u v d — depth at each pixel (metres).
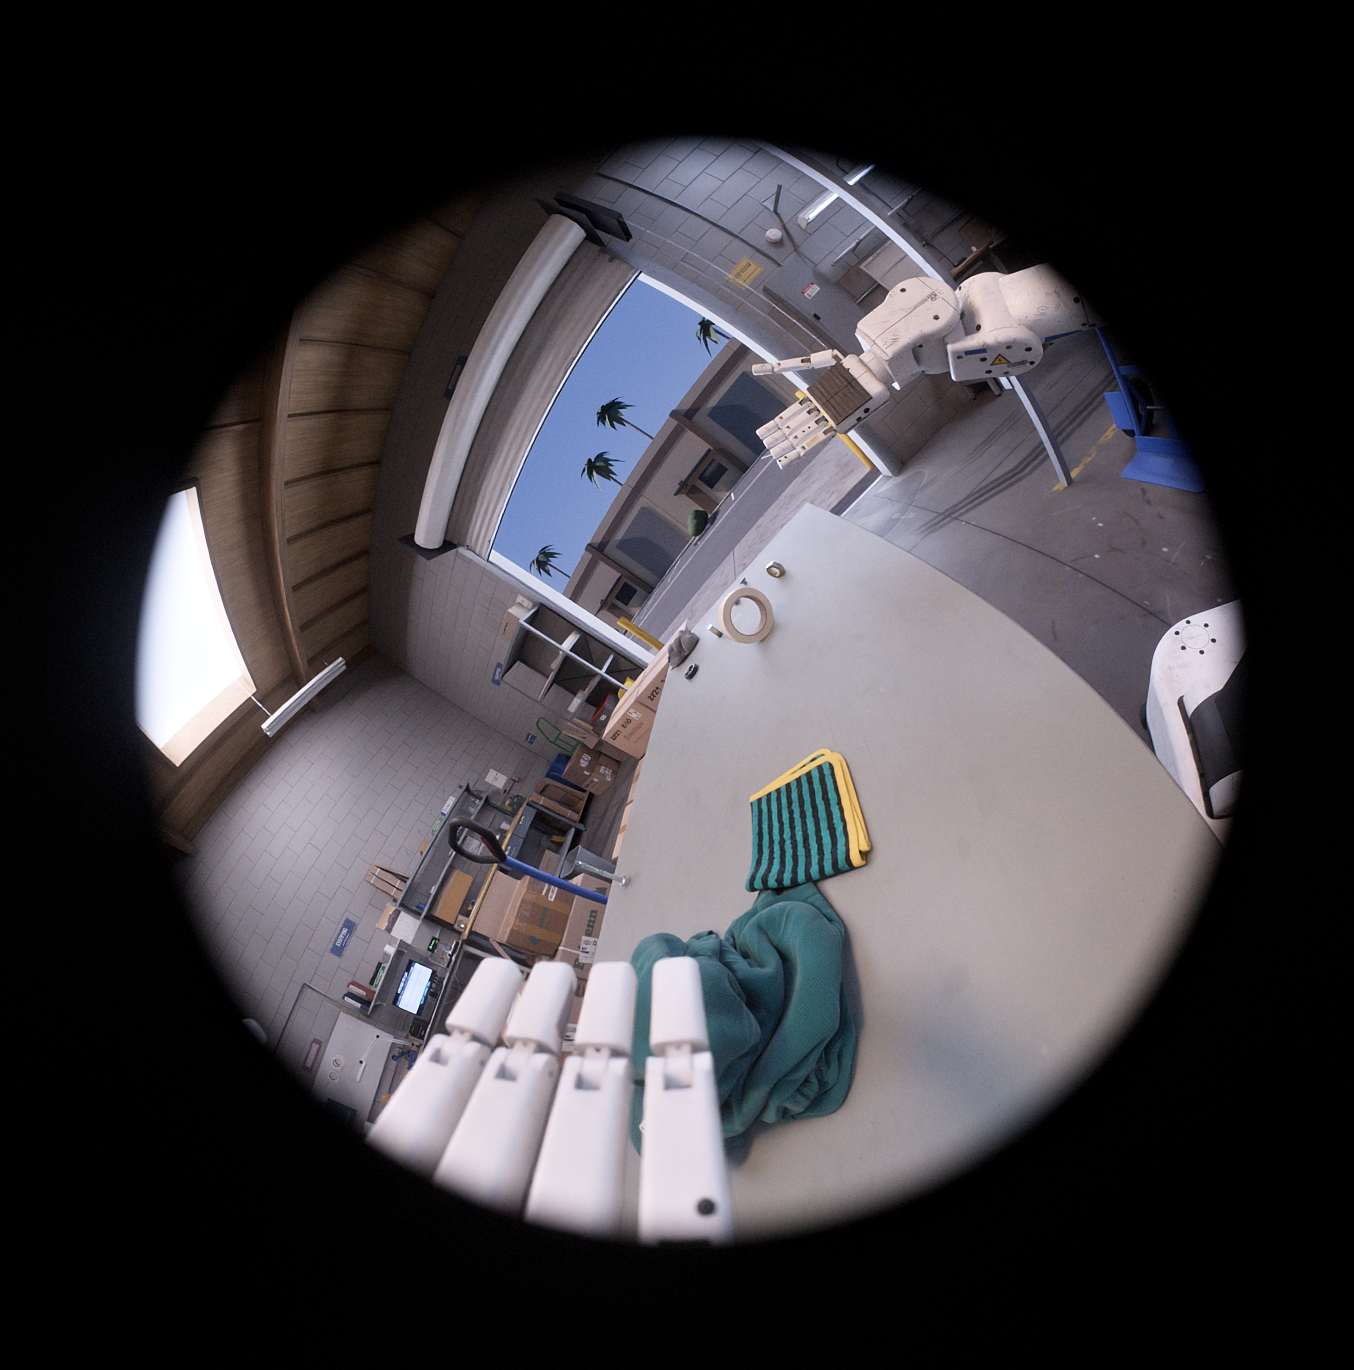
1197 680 0.143
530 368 1.740
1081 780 0.115
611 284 1.312
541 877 0.952
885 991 0.147
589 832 3.738
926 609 0.306
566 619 3.270
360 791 2.791
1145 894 0.055
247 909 1.132
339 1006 1.301
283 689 2.263
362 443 1.788
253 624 1.543
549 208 0.693
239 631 1.392
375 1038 1.281
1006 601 0.887
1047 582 0.743
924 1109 0.072
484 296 1.284
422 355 1.538
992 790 0.168
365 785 2.874
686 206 0.871
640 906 0.459
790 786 0.342
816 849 0.265
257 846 1.534
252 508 1.049
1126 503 0.463
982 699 0.207
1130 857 0.071
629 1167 0.132
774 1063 0.125
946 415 1.669
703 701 0.728
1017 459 0.996
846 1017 0.146
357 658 3.536
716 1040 0.118
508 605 3.237
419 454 2.170
